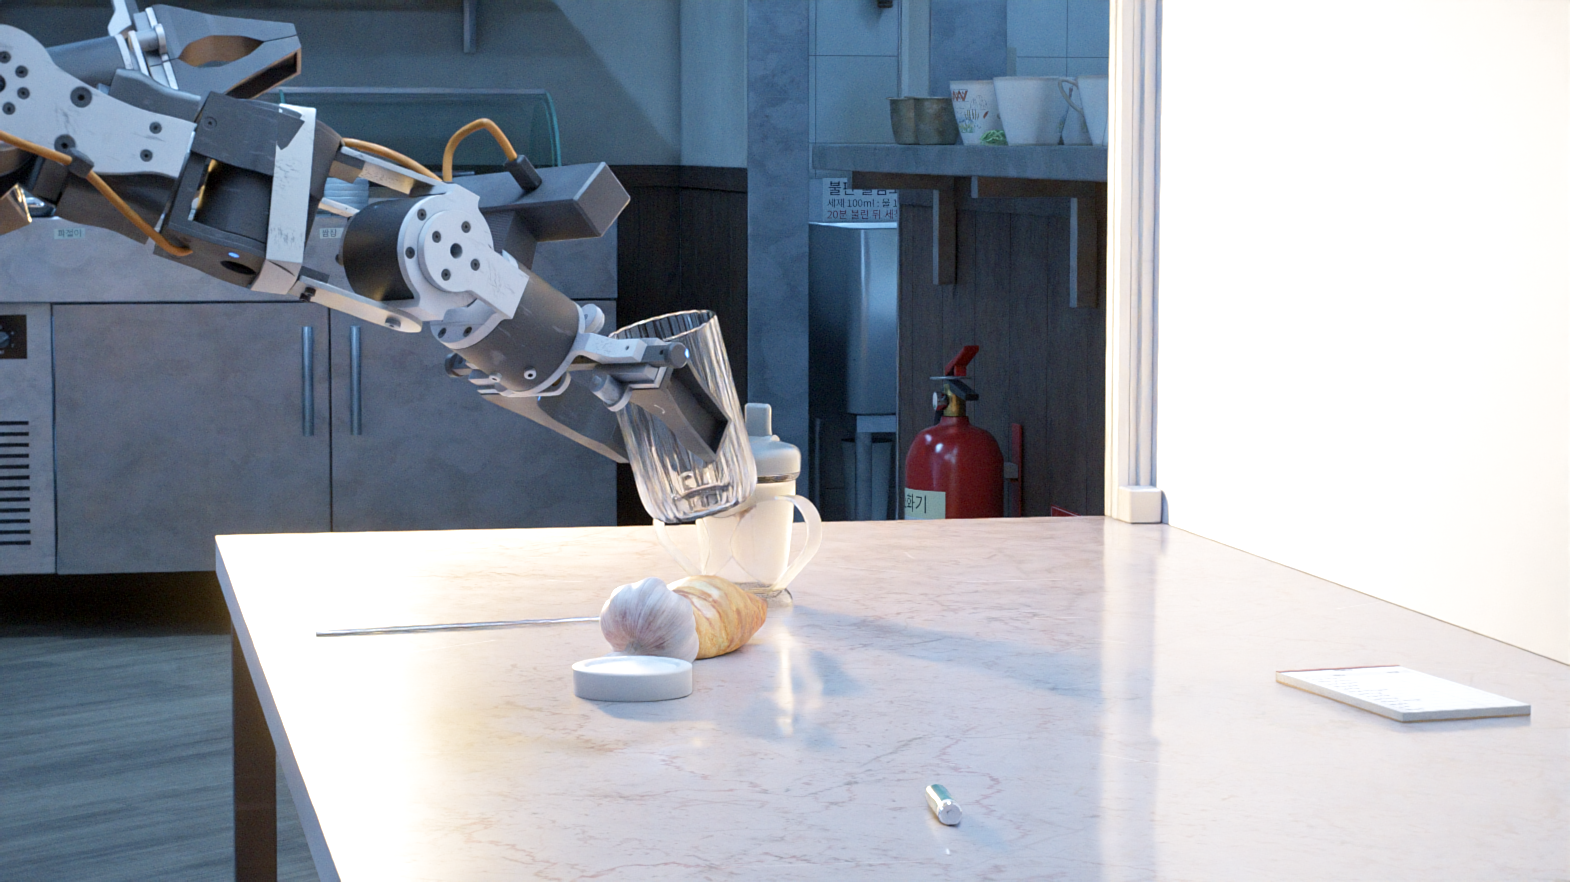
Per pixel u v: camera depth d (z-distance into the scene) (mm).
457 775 1587
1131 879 1367
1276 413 2386
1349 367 2248
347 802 1523
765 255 6942
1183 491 2588
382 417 6897
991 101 4700
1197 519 2557
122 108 1602
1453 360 2079
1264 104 2399
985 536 2547
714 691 1830
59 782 5307
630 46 7663
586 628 2064
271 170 1627
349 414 6882
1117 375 2650
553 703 1790
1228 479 2487
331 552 2442
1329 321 2282
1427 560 2124
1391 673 1860
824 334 7453
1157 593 2228
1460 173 2064
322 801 1525
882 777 1584
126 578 7524
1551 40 1935
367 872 1378
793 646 1992
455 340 1688
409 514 6926
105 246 6750
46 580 7488
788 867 1388
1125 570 2347
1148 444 2659
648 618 1867
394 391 6898
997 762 1623
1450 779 1583
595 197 1677
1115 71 2646
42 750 5583
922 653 1966
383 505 6913
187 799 5170
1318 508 2308
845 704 1788
